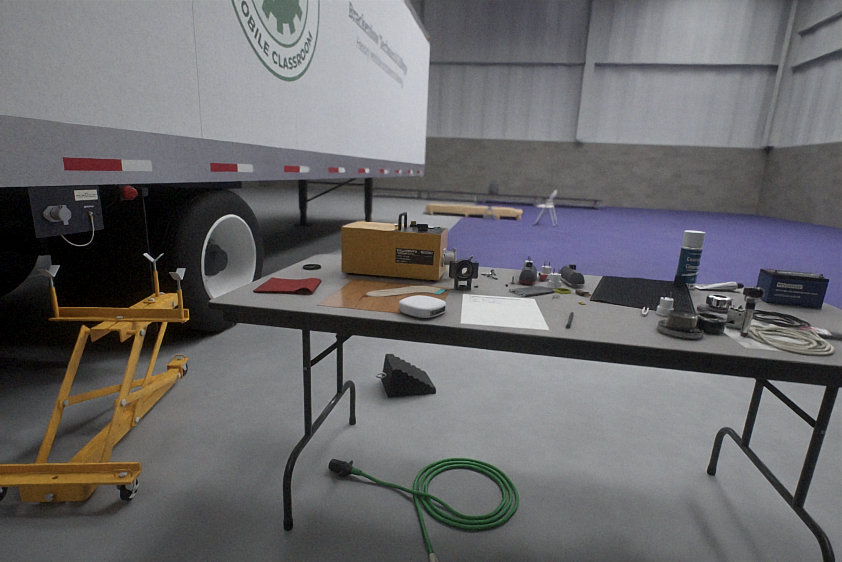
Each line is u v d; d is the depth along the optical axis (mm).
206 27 2519
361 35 5017
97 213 1944
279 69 3336
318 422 1579
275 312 1166
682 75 17337
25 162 1631
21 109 1606
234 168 2884
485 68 18505
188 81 2416
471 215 11975
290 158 3618
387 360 2345
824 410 1201
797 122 15920
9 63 1555
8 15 1539
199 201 2670
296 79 3610
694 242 1544
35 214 1686
